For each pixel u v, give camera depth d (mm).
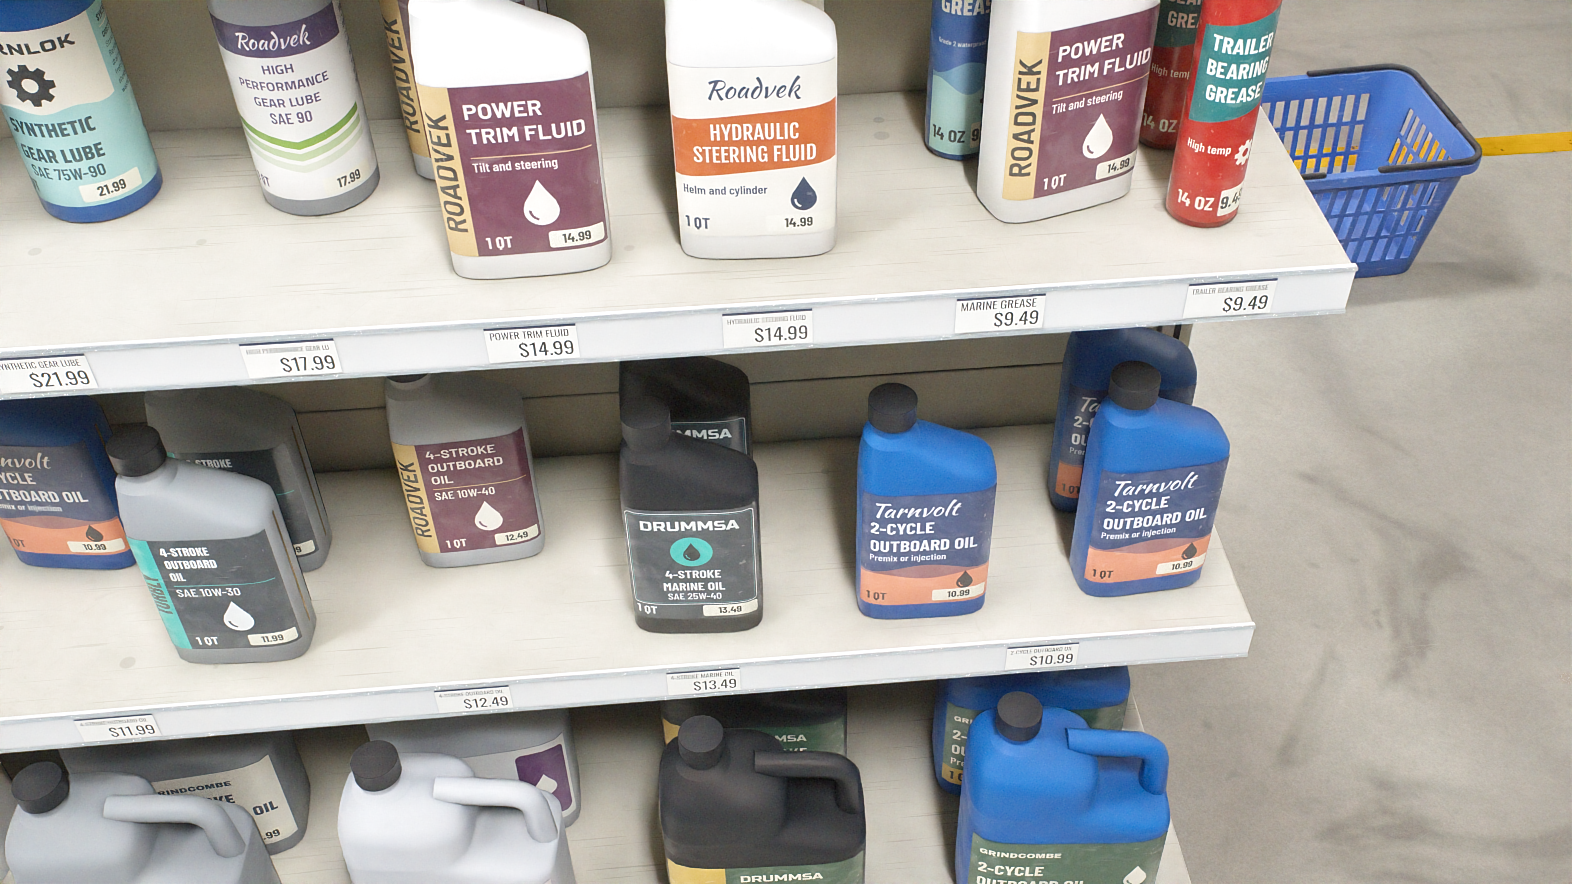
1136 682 1966
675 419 1333
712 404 1325
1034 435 1537
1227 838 1801
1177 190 1127
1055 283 1084
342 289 1098
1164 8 1140
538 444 1517
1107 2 1042
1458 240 2636
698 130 1044
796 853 1437
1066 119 1091
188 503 1223
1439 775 1860
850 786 1441
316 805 1687
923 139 1229
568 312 1076
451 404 1301
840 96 1279
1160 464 1275
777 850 1433
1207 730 1911
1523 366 2398
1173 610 1369
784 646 1346
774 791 1415
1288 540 2140
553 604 1385
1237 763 1875
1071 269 1102
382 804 1390
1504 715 1922
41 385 1067
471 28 980
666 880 1612
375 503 1482
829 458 1517
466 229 1072
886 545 1300
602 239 1096
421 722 1502
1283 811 1826
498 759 1552
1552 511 2173
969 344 1477
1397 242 2618
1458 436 2286
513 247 1085
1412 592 2069
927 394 1515
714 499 1247
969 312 1090
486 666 1335
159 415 1292
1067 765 1422
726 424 1339
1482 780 1854
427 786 1411
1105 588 1371
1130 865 1487
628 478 1240
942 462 1248
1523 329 2462
